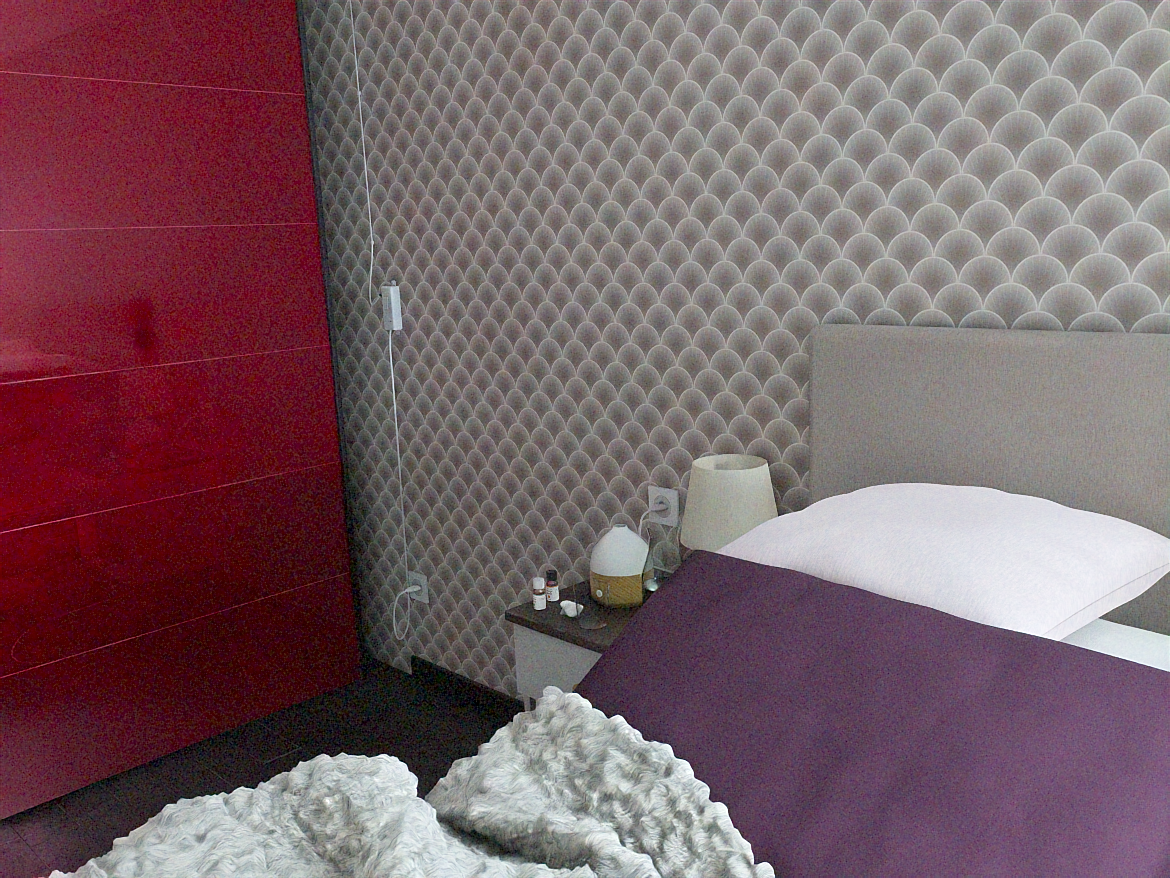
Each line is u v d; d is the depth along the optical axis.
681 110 2.086
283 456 2.863
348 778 1.084
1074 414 1.579
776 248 1.982
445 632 3.004
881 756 0.977
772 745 1.039
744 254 2.037
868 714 1.020
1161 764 0.911
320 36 2.931
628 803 1.048
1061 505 1.496
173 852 0.991
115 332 2.515
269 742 2.790
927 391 1.739
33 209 2.363
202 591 2.741
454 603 2.947
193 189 2.611
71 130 2.401
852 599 1.177
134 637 2.629
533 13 2.331
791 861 0.937
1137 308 1.557
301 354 2.869
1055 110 1.591
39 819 2.478
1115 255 1.566
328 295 2.895
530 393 2.560
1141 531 1.413
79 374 2.468
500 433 2.670
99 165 2.451
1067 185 1.597
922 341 1.731
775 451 2.065
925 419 1.751
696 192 2.094
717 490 1.944
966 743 0.955
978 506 1.439
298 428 2.887
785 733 1.044
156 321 2.580
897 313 1.829
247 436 2.782
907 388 1.764
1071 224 1.602
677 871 0.978
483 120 2.510
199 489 2.704
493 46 2.441
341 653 3.067
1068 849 0.866
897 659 1.062
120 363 2.530
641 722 1.142
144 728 2.673
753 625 1.184
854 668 1.073
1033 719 0.956
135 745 2.662
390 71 2.734
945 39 1.690
